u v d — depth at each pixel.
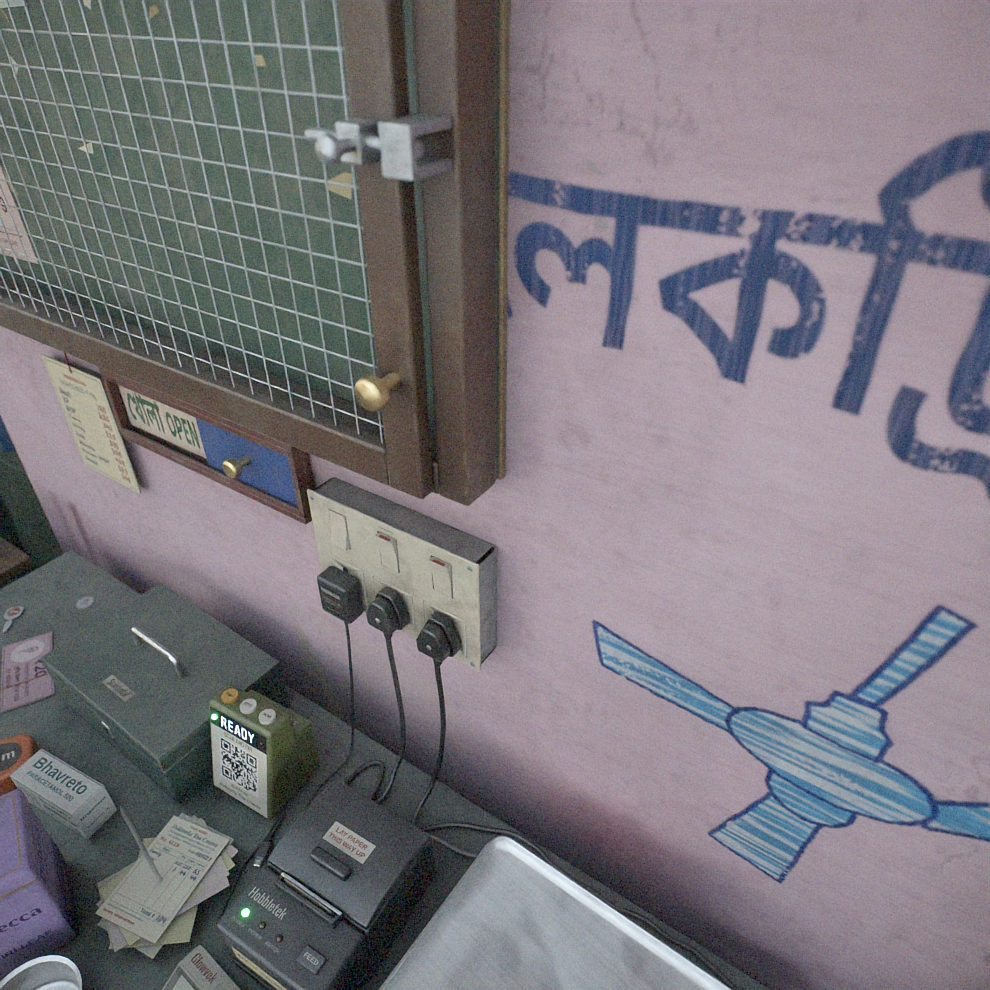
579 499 0.566
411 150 0.386
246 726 0.775
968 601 0.431
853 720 0.520
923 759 0.505
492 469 0.574
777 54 0.351
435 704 0.853
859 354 0.396
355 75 0.406
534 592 0.651
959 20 0.309
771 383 0.434
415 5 0.384
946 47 0.316
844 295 0.387
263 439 0.735
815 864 0.620
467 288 0.464
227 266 0.647
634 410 0.497
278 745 0.777
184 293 0.704
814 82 0.348
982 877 0.526
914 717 0.492
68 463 1.129
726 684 0.575
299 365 0.658
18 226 0.820
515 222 0.477
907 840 0.549
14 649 1.018
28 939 0.675
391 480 0.570
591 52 0.399
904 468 0.414
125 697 0.846
